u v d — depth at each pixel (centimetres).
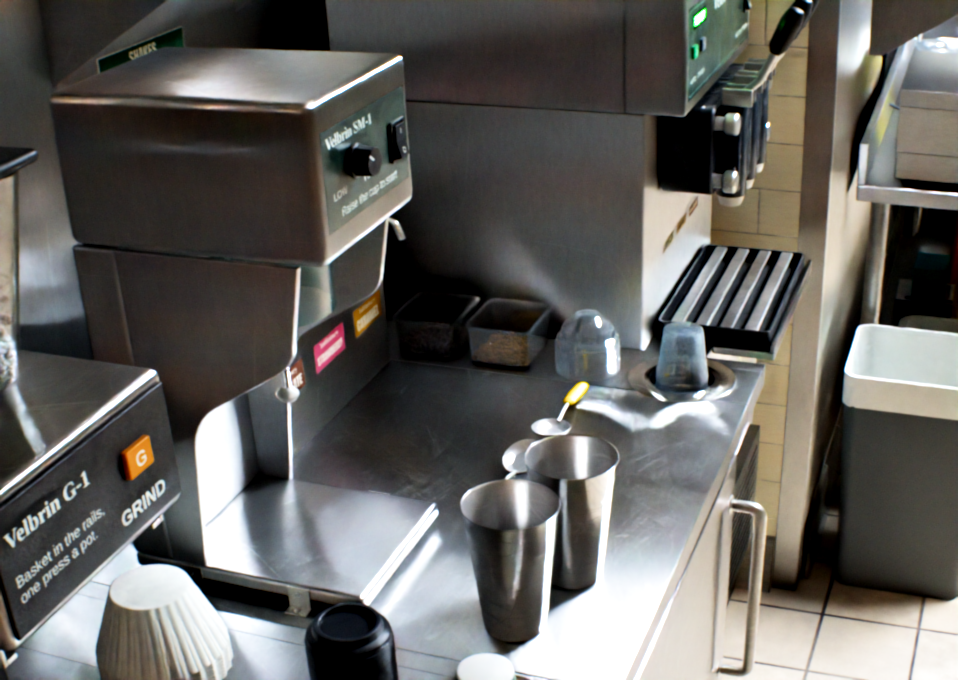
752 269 238.9
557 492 146.9
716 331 217.5
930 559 284.0
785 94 244.5
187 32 193.5
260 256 132.3
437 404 198.2
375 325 204.4
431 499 174.2
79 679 142.3
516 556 138.9
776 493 285.1
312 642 133.3
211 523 164.7
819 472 308.7
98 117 131.3
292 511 166.7
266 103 124.3
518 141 206.4
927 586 287.8
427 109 209.3
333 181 129.1
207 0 197.0
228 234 132.3
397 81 139.6
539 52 198.4
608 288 212.9
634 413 193.2
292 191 127.3
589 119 200.7
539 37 197.3
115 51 177.8
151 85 132.5
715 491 177.5
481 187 212.4
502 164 209.2
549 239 212.5
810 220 254.0
